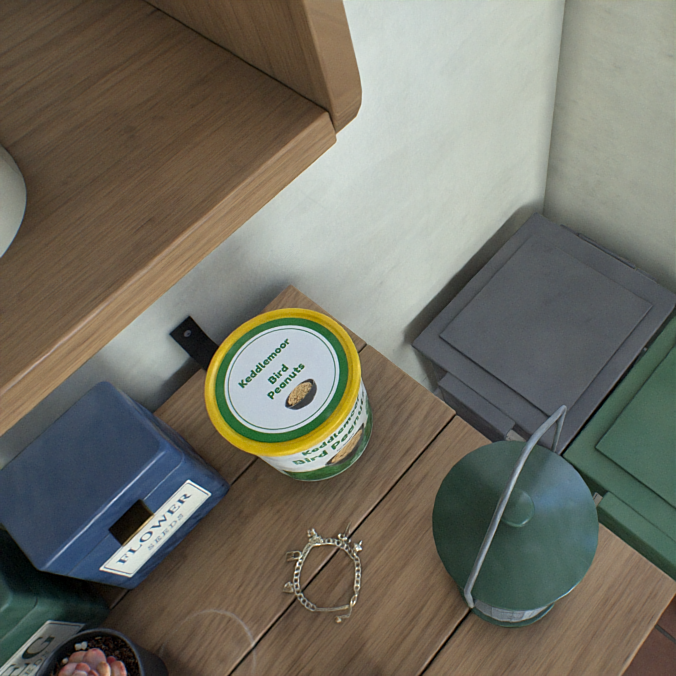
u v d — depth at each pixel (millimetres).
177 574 578
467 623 535
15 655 487
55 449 498
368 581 559
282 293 710
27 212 284
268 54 297
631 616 525
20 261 272
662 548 873
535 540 343
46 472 490
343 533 580
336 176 709
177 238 269
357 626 543
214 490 583
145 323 610
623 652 514
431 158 844
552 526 347
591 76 949
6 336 254
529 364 1013
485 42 789
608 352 1009
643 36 839
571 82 985
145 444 492
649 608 527
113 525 490
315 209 714
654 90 889
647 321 1033
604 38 883
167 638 553
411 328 1110
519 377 1004
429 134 808
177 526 567
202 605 563
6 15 356
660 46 832
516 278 1090
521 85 923
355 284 876
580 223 1235
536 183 1181
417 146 802
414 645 532
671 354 997
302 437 501
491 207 1084
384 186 795
